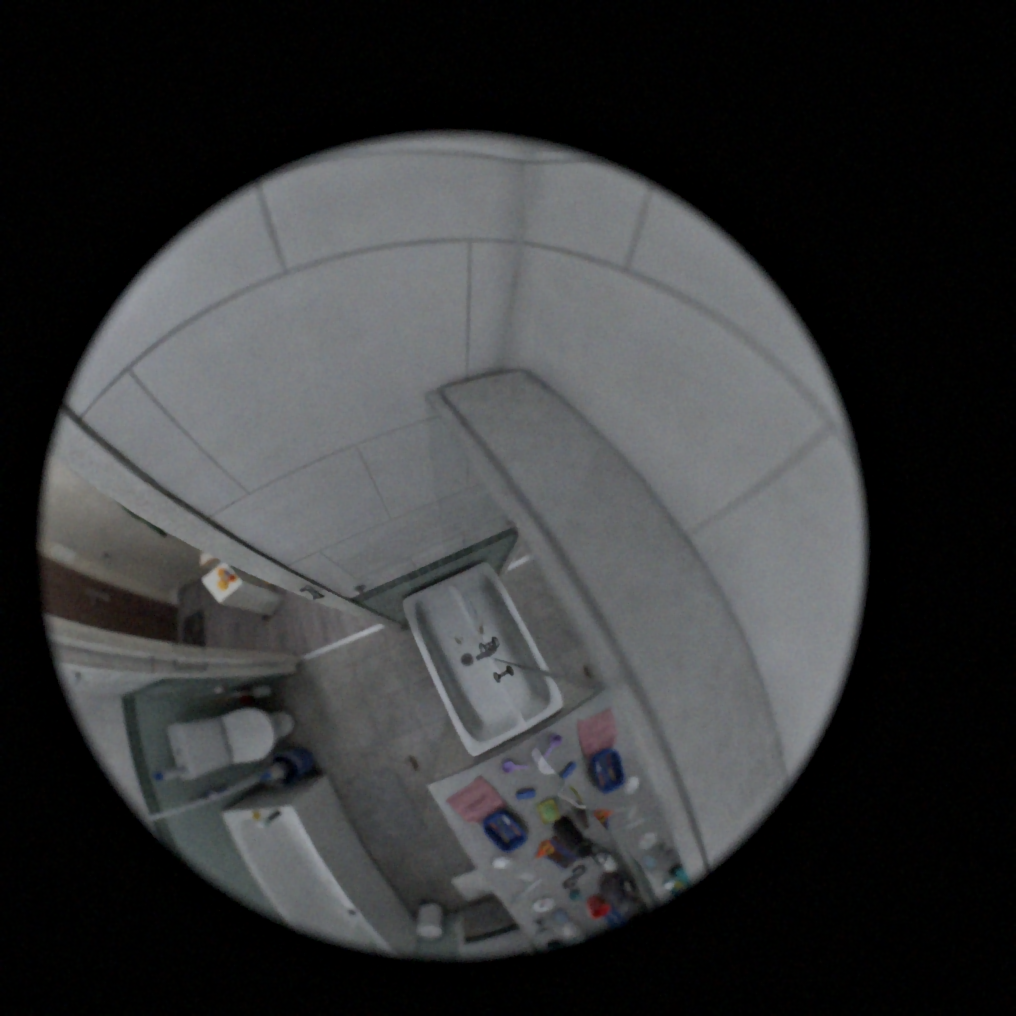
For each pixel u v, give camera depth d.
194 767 0.780
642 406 0.182
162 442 0.188
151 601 1.598
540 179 0.096
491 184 0.109
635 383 0.177
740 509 0.131
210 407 0.200
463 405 0.262
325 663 1.785
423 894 0.946
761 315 0.054
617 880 0.437
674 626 0.157
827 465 0.056
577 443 0.236
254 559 0.446
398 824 1.251
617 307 0.147
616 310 0.149
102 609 1.004
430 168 0.086
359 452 0.379
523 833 0.632
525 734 0.899
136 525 1.193
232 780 1.061
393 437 0.385
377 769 1.450
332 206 0.097
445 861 1.109
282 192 0.066
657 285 0.105
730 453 0.124
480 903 0.893
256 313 0.152
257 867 0.649
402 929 0.624
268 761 1.217
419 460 0.460
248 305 0.141
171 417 0.176
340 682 1.726
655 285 0.106
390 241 0.147
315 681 1.722
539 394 0.273
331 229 0.116
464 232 0.156
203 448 0.231
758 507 0.116
